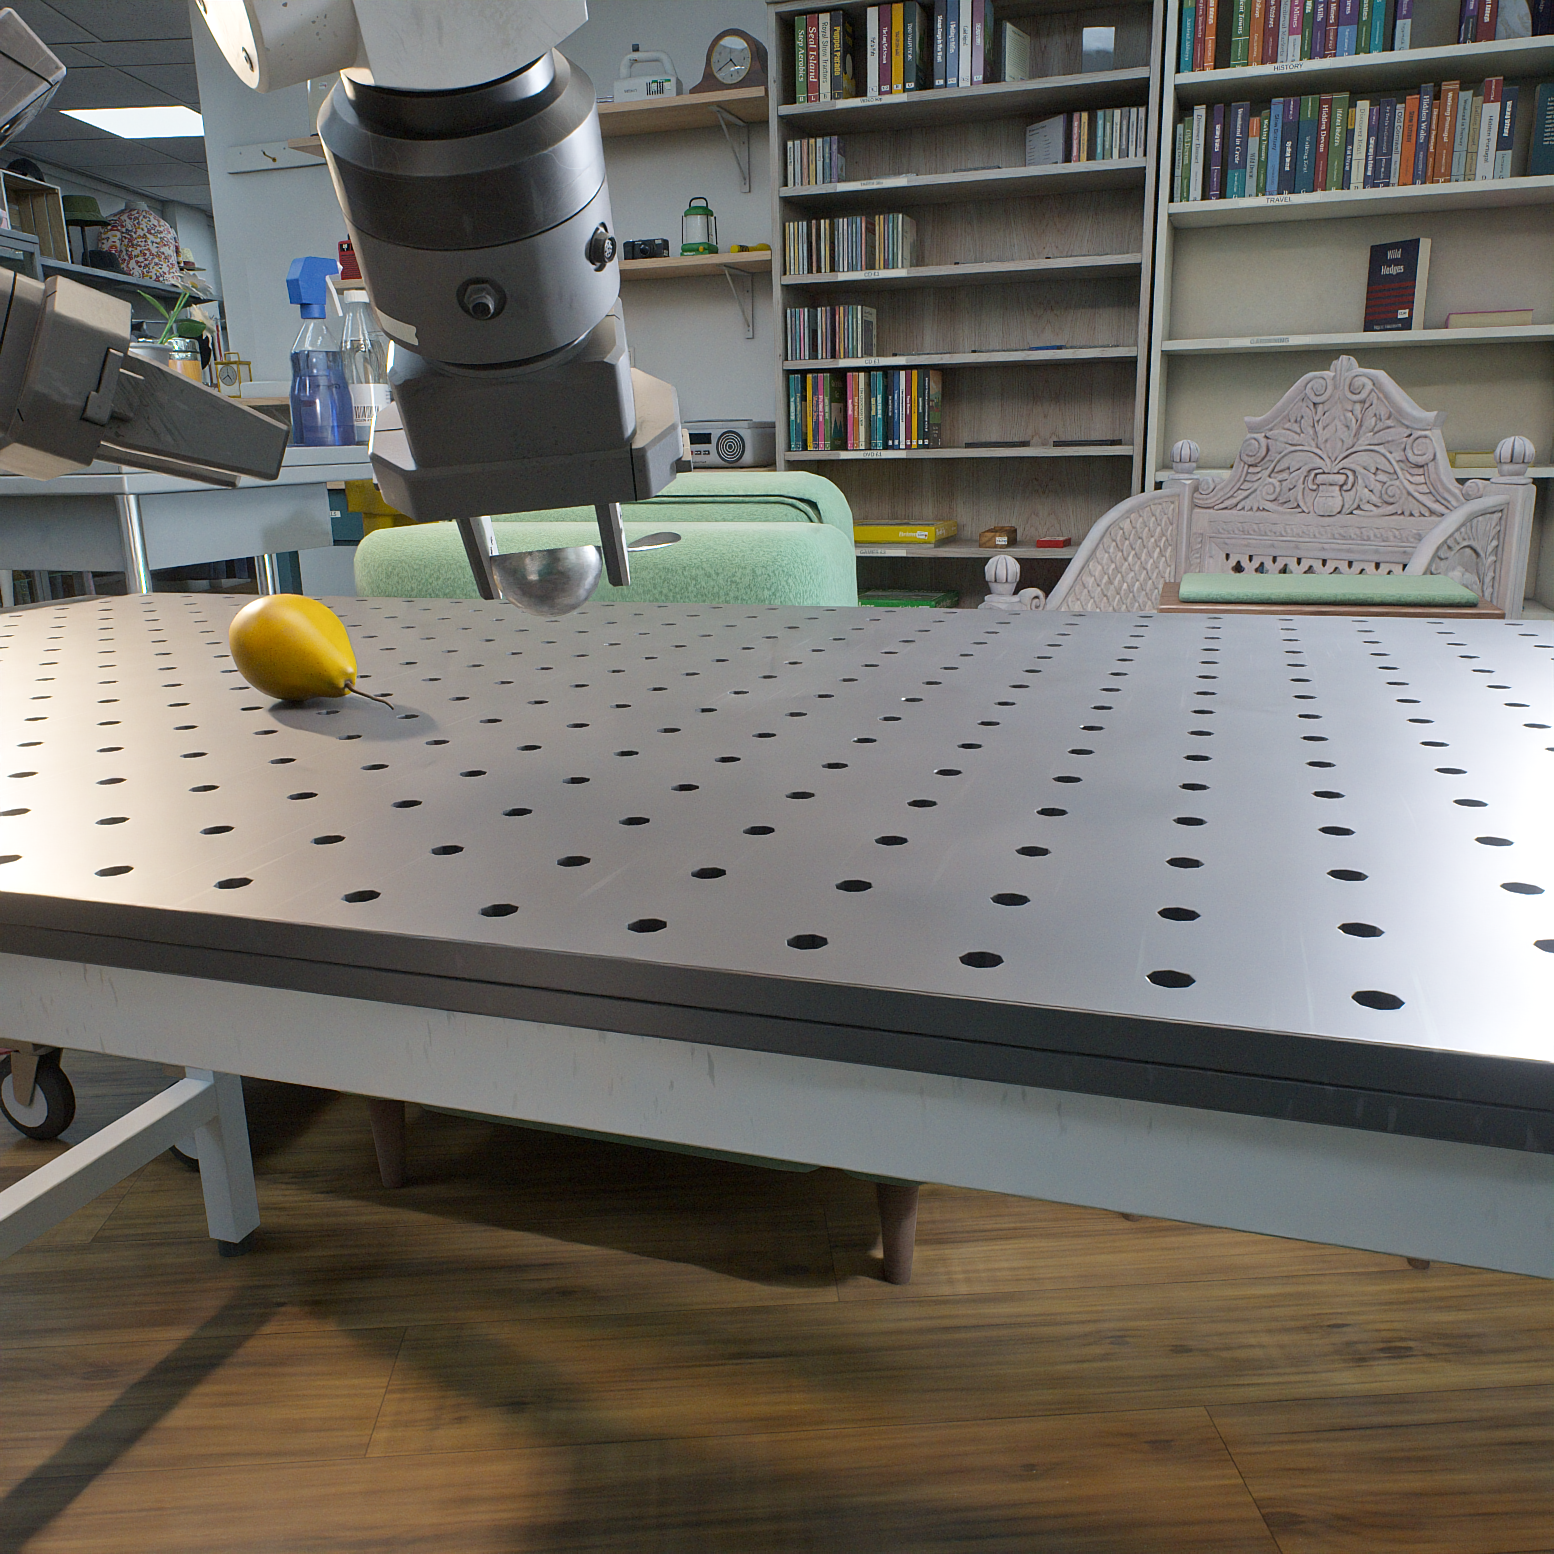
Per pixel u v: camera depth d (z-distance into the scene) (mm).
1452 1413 1228
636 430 511
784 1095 388
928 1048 358
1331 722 660
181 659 936
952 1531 1109
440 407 482
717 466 3470
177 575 7504
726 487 1363
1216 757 596
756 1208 1578
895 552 3349
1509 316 2814
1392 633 931
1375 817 501
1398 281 2972
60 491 1436
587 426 496
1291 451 2617
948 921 405
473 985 401
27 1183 1253
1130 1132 357
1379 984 353
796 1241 1512
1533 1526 1101
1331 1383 1270
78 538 1480
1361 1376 1278
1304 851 463
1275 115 2870
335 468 1726
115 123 6061
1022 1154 368
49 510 1483
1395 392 2441
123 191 7576
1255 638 923
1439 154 2789
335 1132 1773
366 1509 1146
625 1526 1122
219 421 466
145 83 5409
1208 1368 1294
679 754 624
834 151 3190
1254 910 408
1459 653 846
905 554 3342
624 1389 1283
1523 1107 314
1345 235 3099
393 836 505
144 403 452
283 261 4071
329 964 417
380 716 726
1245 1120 346
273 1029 444
